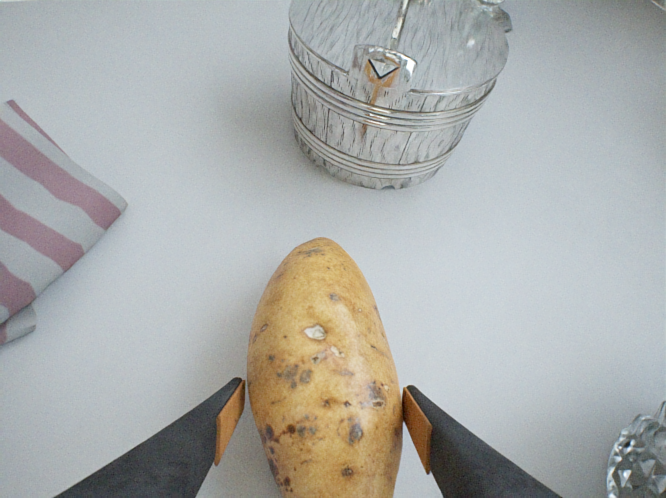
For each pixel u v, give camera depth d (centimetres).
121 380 16.0
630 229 24.2
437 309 19.5
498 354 18.6
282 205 21.9
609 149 28.3
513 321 19.7
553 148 27.6
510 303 20.2
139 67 26.9
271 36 31.0
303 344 12.6
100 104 24.5
